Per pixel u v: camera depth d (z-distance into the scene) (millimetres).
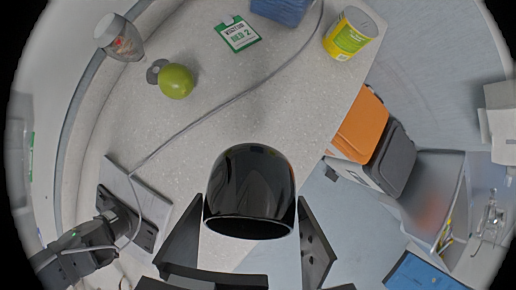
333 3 288
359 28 188
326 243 76
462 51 144
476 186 341
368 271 1344
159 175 256
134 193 222
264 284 56
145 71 247
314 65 283
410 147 640
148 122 252
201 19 256
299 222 123
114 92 238
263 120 275
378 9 294
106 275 227
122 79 240
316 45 283
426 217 464
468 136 305
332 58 287
